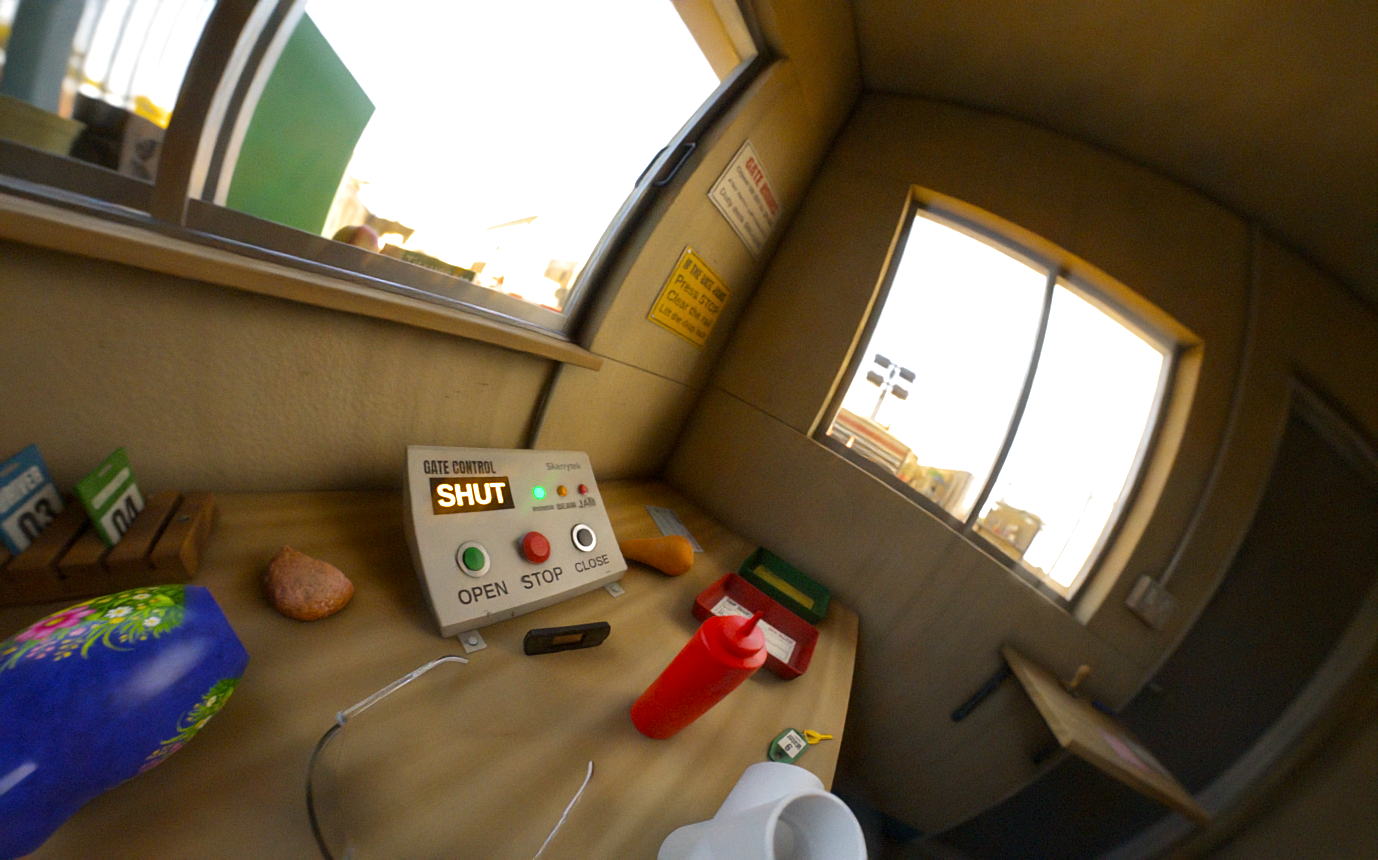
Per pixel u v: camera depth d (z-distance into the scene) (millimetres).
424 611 194
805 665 350
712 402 827
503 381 391
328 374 167
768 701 297
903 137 505
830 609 587
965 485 4928
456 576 219
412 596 197
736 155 438
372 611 150
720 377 818
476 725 133
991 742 331
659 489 805
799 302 716
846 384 730
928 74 338
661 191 443
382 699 98
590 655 274
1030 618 368
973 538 538
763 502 751
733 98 374
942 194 485
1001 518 2802
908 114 475
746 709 276
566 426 539
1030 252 412
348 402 200
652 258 479
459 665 173
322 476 190
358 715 76
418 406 290
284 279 79
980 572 467
